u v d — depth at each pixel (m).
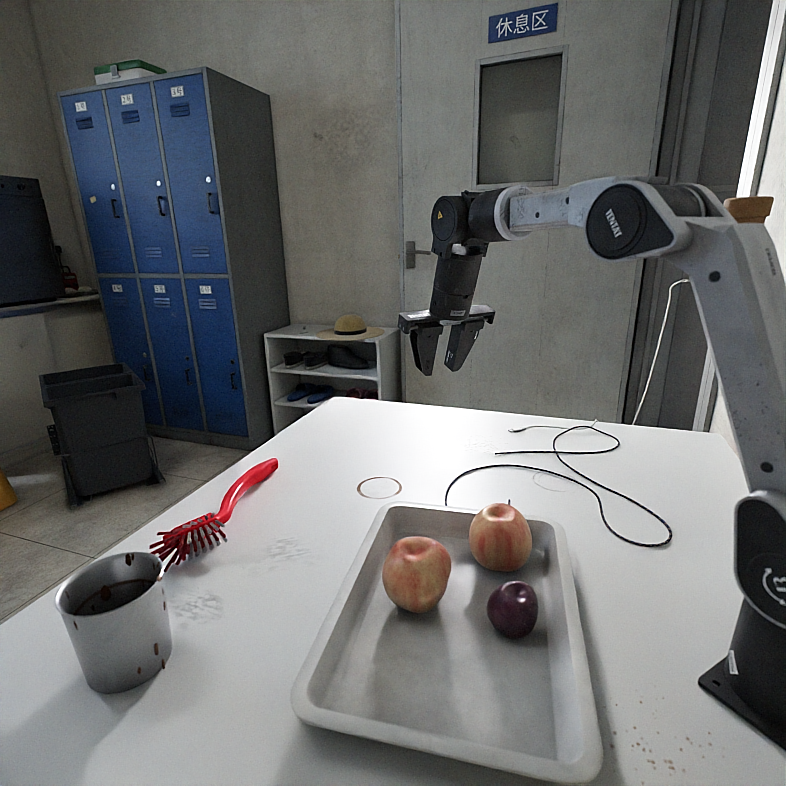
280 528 0.606
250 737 0.352
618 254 0.381
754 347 0.325
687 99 1.740
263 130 2.413
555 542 0.520
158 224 2.336
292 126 2.451
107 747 0.348
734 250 0.326
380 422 0.946
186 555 0.559
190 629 0.452
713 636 0.430
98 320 2.895
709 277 0.344
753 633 0.353
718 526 0.589
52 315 2.632
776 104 0.805
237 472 0.756
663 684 0.386
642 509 0.629
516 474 0.728
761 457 0.333
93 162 2.356
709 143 1.899
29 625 0.461
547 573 0.509
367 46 2.217
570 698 0.355
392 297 2.546
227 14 2.392
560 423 0.919
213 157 2.125
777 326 0.328
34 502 2.118
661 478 0.706
